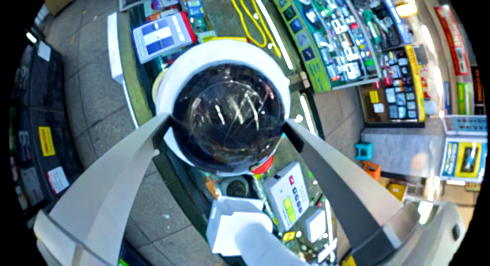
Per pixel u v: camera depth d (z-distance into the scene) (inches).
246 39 14.26
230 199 13.55
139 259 33.11
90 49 28.30
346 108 84.76
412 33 42.76
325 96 74.69
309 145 2.96
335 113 78.76
